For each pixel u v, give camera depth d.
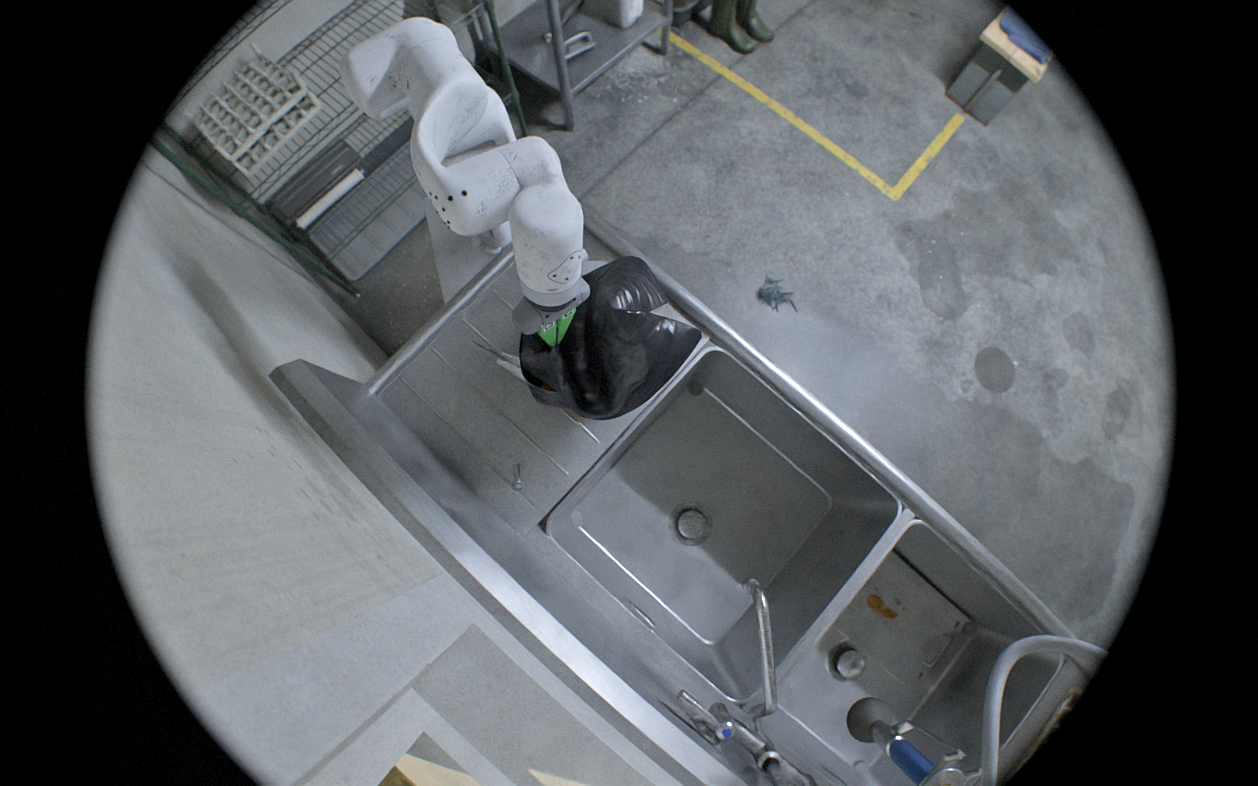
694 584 1.196
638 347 0.695
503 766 0.514
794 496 1.239
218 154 1.434
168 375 0.468
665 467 1.251
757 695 0.858
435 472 0.836
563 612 0.728
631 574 1.199
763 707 0.665
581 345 0.849
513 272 1.016
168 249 0.742
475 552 0.686
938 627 1.155
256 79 1.214
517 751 0.518
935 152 2.110
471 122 0.547
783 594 1.085
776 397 0.978
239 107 1.194
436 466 0.873
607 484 1.241
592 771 0.514
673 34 2.223
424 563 0.627
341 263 1.969
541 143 0.483
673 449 1.260
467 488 0.912
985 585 0.920
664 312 1.001
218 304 0.766
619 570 1.158
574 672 0.636
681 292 0.987
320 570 0.435
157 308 0.554
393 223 2.007
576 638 0.673
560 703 0.531
